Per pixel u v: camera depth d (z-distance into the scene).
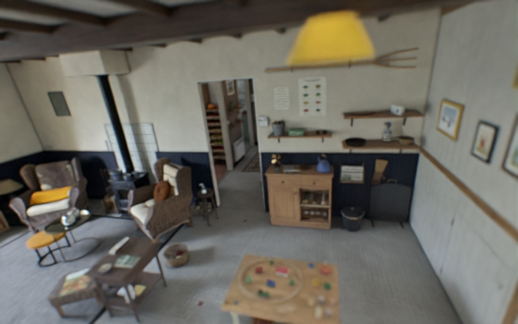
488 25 1.819
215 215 3.983
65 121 4.377
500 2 1.700
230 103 5.395
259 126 3.497
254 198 4.411
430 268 2.642
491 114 1.758
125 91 3.841
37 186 4.115
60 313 2.405
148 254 2.366
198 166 3.984
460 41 2.191
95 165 4.559
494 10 1.759
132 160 4.099
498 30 1.712
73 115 4.281
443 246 2.423
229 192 4.708
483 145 1.810
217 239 3.401
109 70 3.339
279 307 1.847
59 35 2.006
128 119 4.021
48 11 1.489
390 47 2.764
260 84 3.278
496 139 1.694
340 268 2.741
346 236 3.240
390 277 2.573
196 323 2.269
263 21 1.591
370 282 2.535
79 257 3.239
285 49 3.045
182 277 2.803
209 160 3.894
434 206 2.634
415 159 3.109
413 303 2.283
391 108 2.890
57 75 4.055
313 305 1.840
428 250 2.770
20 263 3.253
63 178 4.197
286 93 3.234
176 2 1.640
